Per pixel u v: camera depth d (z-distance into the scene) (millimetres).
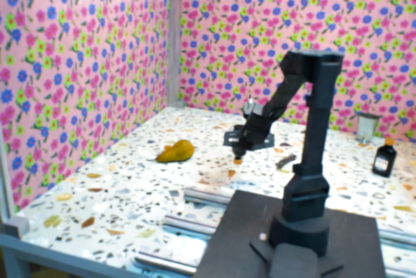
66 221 944
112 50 1263
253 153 1393
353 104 1609
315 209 818
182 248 879
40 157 1011
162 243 891
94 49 1163
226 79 1730
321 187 801
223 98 1767
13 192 937
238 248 838
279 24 1578
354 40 1518
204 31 1679
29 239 873
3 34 826
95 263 826
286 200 794
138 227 941
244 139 1103
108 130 1328
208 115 1748
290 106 1690
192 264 790
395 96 1550
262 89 1699
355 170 1318
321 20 1527
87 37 1118
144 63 1507
